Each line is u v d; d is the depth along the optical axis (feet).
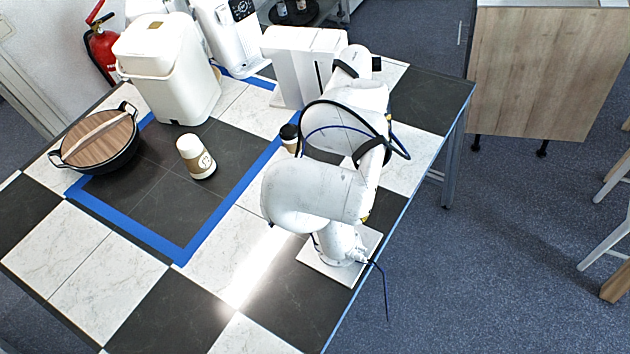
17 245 4.487
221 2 4.969
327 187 2.097
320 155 4.608
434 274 6.324
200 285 3.915
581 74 5.697
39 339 6.626
